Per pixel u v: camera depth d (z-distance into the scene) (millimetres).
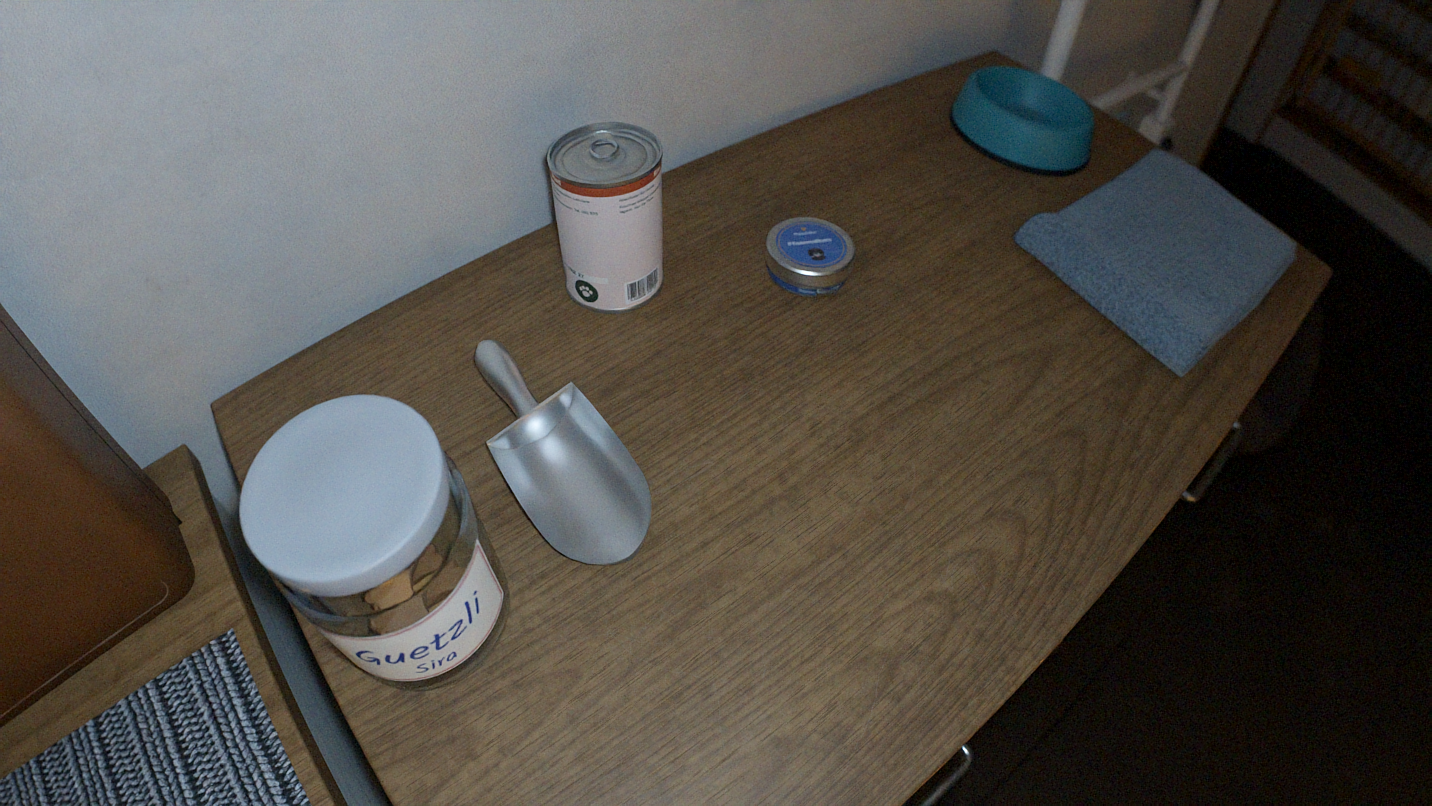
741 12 557
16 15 245
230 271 434
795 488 436
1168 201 591
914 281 540
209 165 377
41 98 282
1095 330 517
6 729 345
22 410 266
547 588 398
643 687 367
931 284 539
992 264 555
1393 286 1965
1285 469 1506
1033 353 501
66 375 390
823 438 456
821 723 356
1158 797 1100
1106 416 470
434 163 486
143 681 373
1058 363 497
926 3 685
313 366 489
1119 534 417
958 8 723
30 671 337
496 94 478
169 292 411
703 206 587
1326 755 1110
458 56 439
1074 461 448
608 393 475
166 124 342
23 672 334
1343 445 1551
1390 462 1520
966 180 622
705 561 408
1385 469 1507
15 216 309
